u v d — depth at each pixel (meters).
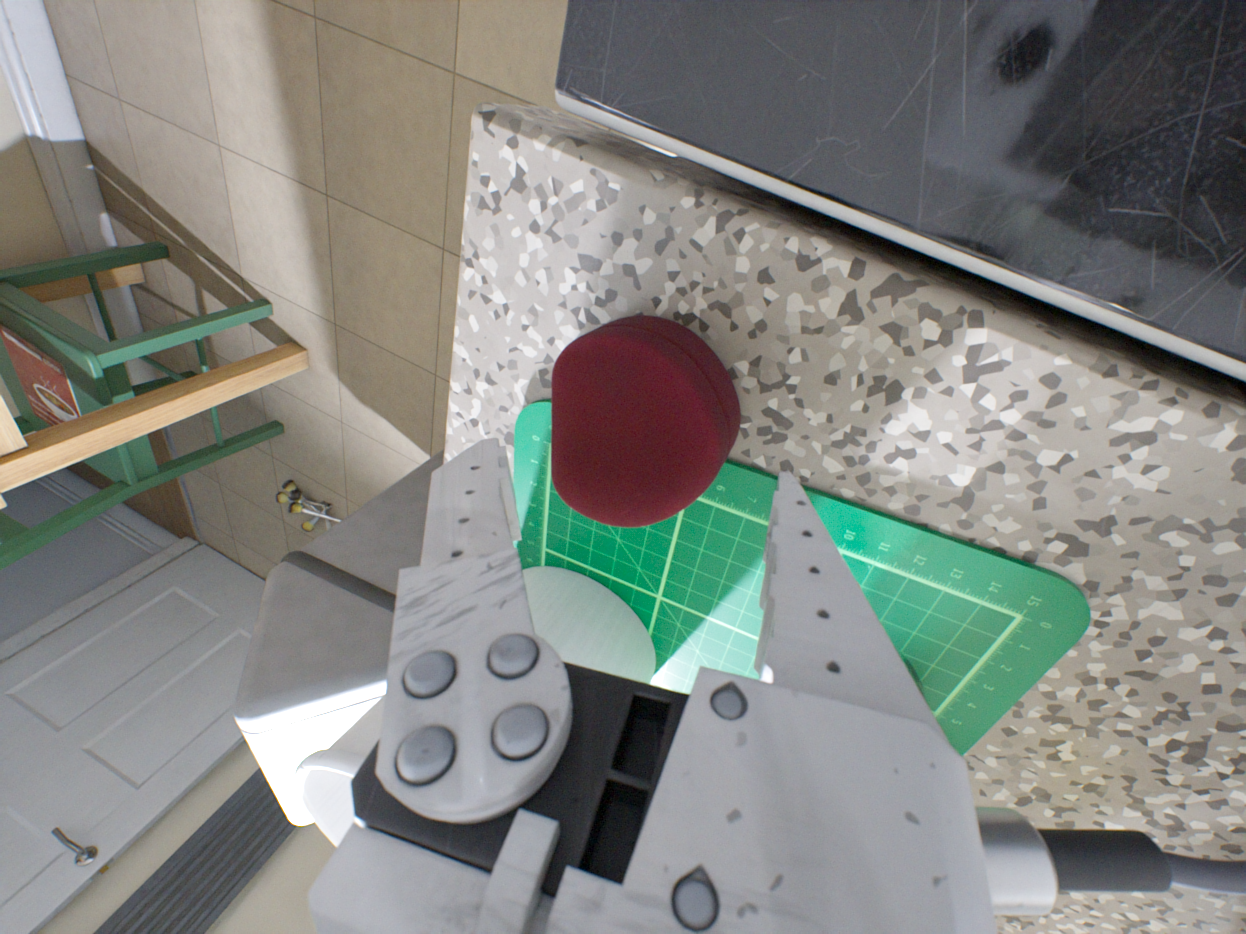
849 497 0.158
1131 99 0.097
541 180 0.147
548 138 0.141
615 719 0.068
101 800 1.753
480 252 0.165
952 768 0.062
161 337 1.313
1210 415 0.116
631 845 0.062
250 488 2.113
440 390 1.450
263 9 1.108
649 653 0.217
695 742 0.062
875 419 0.144
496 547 0.097
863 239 0.145
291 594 0.870
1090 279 0.112
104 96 1.394
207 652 2.174
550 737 0.059
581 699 0.070
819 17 0.108
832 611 0.085
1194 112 0.095
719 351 0.151
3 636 2.131
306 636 0.813
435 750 0.057
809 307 0.136
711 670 0.069
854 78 0.111
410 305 1.344
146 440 1.421
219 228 1.470
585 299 0.159
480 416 0.199
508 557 0.081
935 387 0.134
